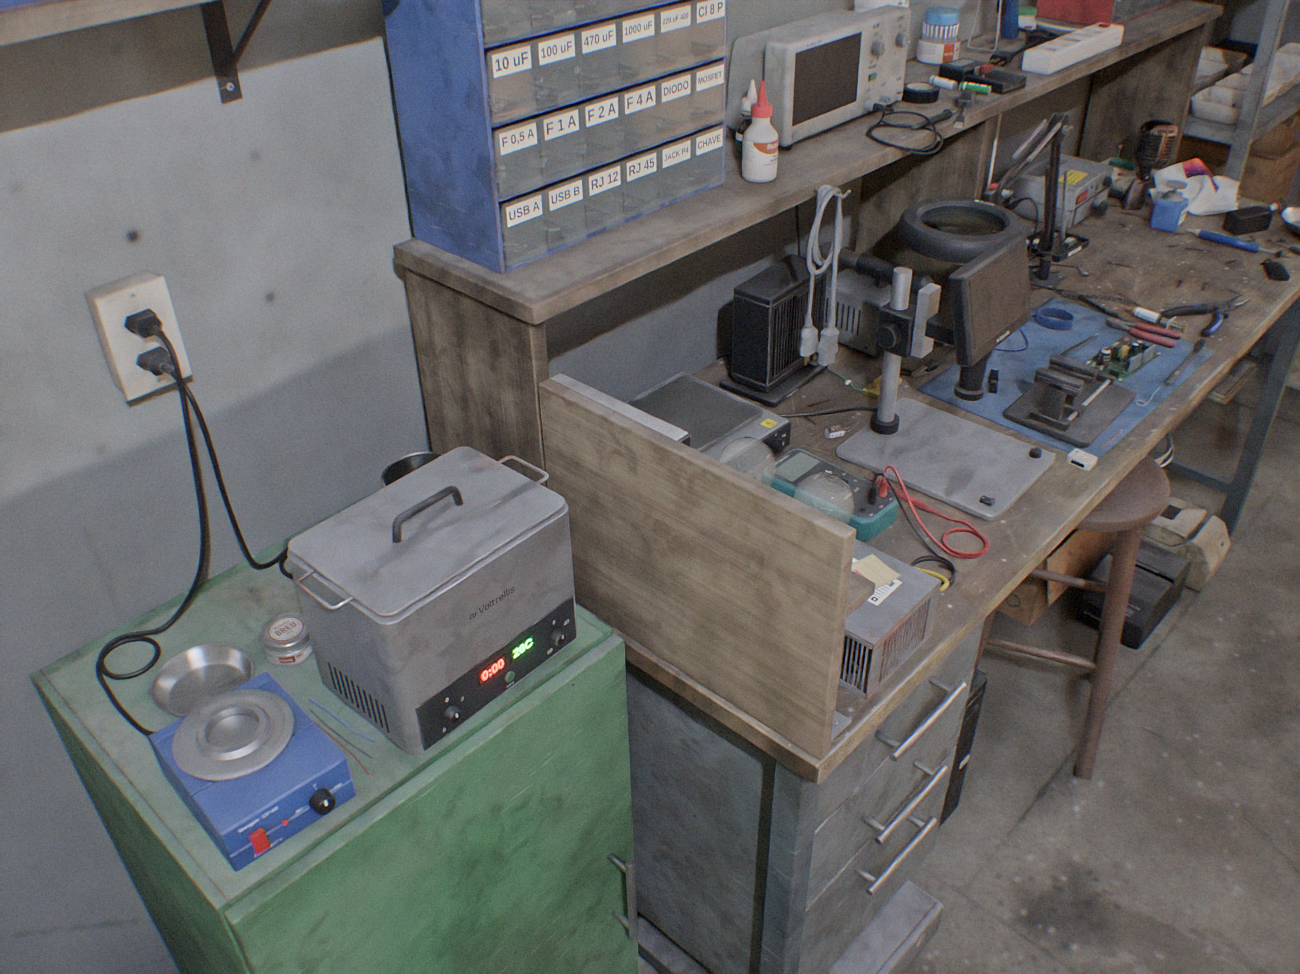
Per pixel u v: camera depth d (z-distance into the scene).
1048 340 1.896
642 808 1.605
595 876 1.410
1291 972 1.813
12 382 1.071
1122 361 1.827
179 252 1.150
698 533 1.123
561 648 1.199
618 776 1.350
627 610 1.283
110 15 0.824
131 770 1.086
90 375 1.129
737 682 1.191
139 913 1.463
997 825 2.086
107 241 1.088
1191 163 2.384
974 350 1.395
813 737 1.138
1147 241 2.252
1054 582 2.469
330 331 1.333
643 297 1.746
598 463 1.193
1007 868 2.006
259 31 1.118
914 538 1.454
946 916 1.928
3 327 1.044
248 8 1.100
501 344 1.227
